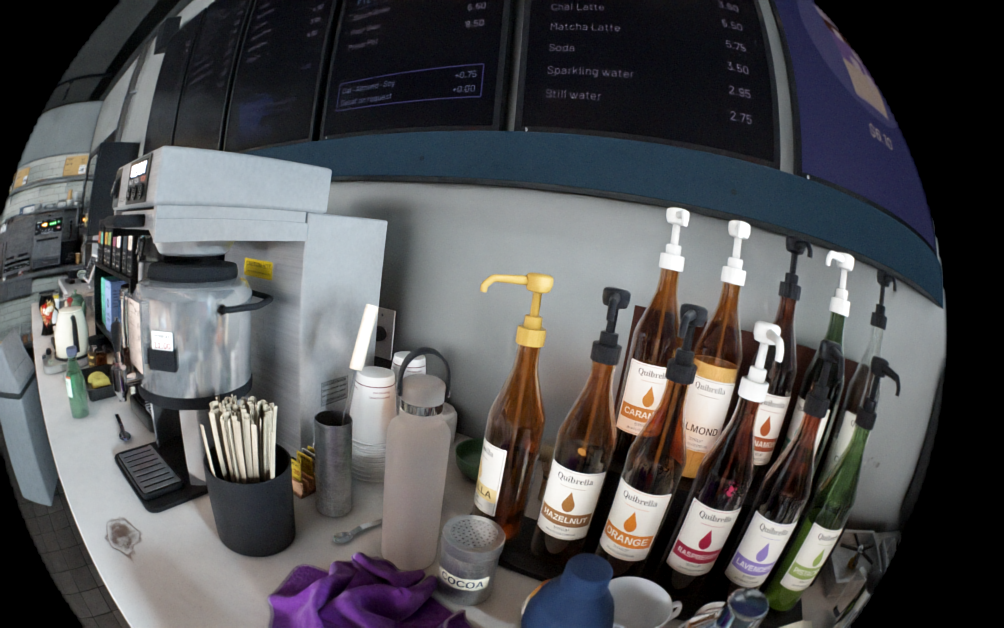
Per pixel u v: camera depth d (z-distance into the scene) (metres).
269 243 0.661
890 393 0.467
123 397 0.476
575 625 0.274
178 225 0.419
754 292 0.614
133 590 0.303
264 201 0.528
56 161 2.415
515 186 0.761
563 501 0.497
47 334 0.944
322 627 0.334
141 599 0.297
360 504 0.623
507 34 0.654
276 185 0.538
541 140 0.660
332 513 0.575
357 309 0.757
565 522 0.500
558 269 0.781
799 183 0.468
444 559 0.448
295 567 0.454
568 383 0.801
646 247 0.699
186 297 0.489
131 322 0.488
